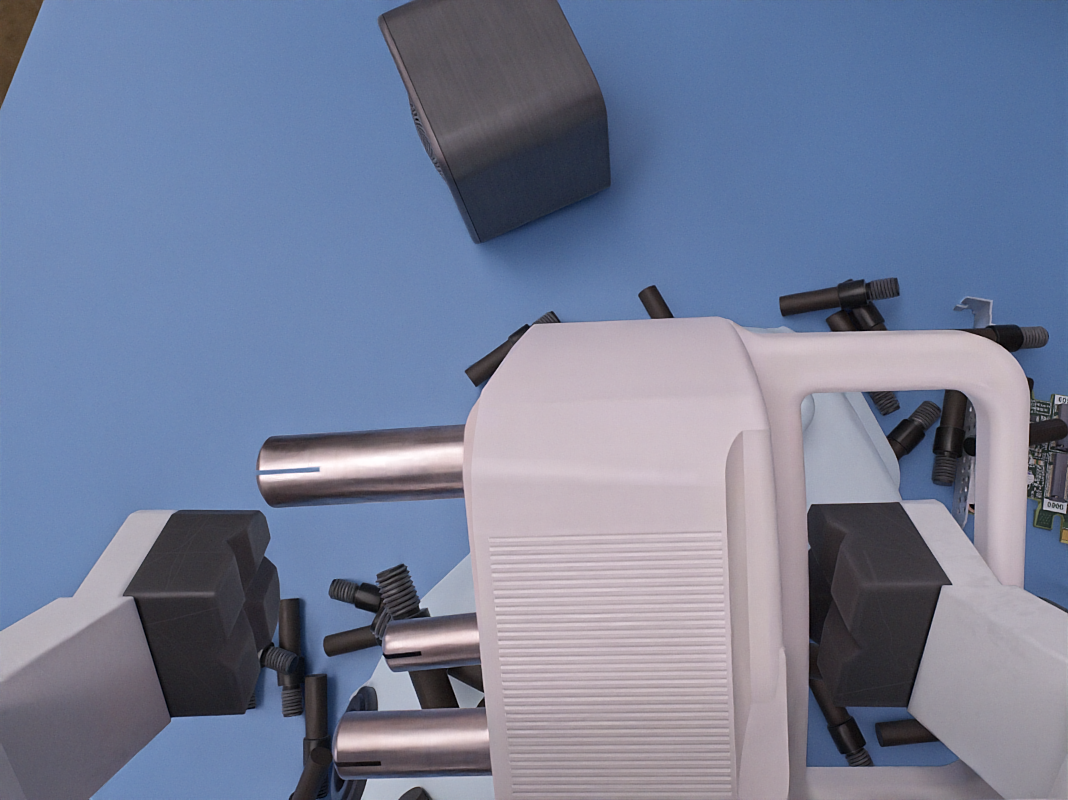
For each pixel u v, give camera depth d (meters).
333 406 0.440
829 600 0.101
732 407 0.080
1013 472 0.094
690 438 0.079
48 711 0.081
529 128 0.362
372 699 0.323
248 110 0.485
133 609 0.087
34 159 0.492
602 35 0.471
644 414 0.081
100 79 0.500
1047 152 0.430
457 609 0.268
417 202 0.461
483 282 0.446
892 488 0.265
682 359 0.085
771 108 0.451
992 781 0.088
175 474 0.441
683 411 0.080
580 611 0.081
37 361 0.464
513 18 0.370
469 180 0.373
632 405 0.081
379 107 0.476
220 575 0.090
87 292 0.470
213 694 0.094
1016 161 0.431
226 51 0.495
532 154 0.374
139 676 0.090
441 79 0.367
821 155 0.442
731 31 0.464
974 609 0.084
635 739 0.083
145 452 0.445
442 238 0.454
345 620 0.415
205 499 0.436
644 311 0.434
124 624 0.087
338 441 0.100
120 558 0.092
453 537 0.418
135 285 0.468
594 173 0.413
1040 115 0.435
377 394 0.439
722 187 0.444
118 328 0.463
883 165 0.437
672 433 0.079
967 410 0.401
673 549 0.079
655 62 0.464
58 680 0.081
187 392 0.450
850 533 0.095
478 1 0.374
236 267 0.463
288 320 0.453
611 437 0.080
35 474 0.449
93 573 0.090
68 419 0.454
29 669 0.078
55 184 0.487
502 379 0.085
